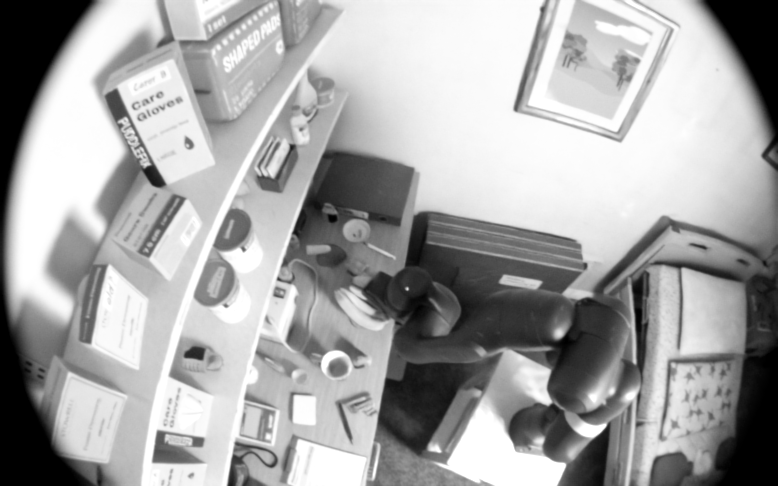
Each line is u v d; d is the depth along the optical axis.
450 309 0.819
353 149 1.405
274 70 0.623
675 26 0.613
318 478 0.879
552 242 1.602
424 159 1.394
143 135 0.405
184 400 0.509
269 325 0.999
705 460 1.021
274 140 0.878
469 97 1.103
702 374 1.160
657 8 0.609
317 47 0.712
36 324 0.294
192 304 0.719
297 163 0.924
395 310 0.886
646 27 0.677
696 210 1.244
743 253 1.220
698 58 0.674
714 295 1.236
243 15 0.477
